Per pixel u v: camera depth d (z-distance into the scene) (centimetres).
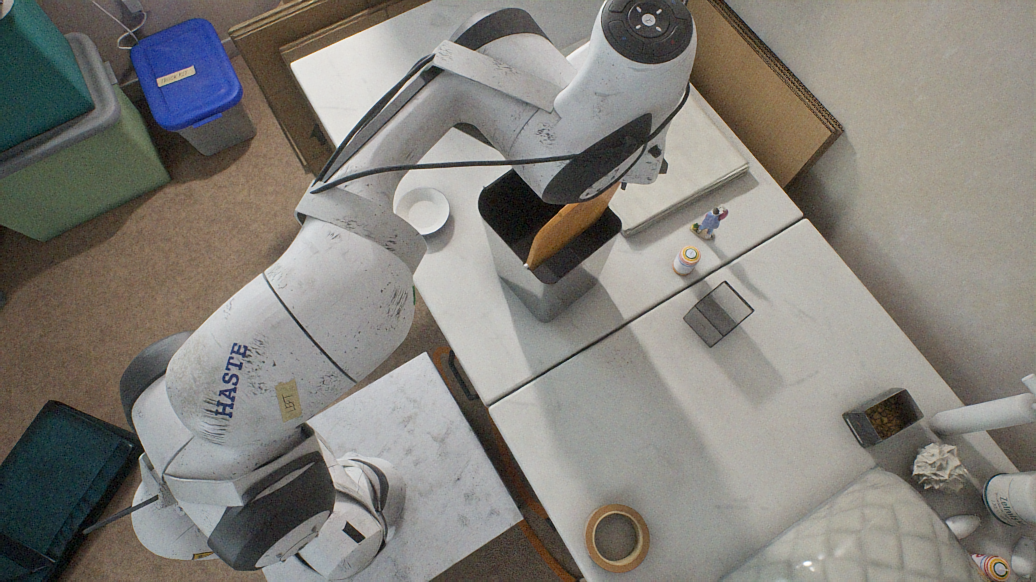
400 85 43.7
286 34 146.4
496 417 100.7
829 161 115.0
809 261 110.9
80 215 191.4
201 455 42.5
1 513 155.4
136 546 161.1
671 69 41.3
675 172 114.4
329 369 39.2
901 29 88.1
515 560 160.4
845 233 121.0
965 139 87.9
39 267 190.4
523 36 45.4
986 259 94.8
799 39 106.3
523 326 106.3
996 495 89.8
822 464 98.0
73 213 188.9
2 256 191.8
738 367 103.8
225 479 41.7
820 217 125.3
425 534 106.7
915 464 94.6
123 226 195.7
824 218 124.4
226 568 159.3
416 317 184.7
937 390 102.4
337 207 41.0
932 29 83.9
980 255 95.4
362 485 82.7
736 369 103.7
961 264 99.6
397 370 117.3
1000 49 77.1
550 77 44.4
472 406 175.0
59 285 188.2
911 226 105.1
